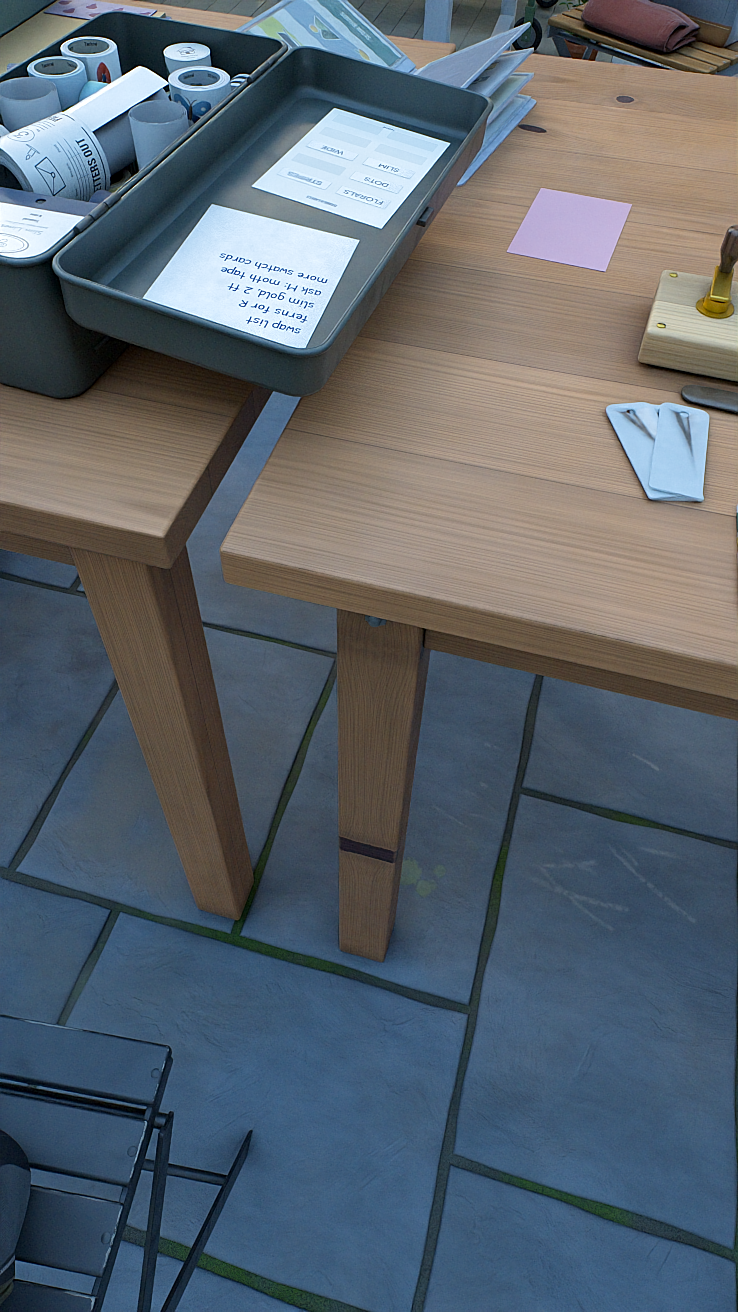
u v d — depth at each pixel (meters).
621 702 1.308
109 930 1.085
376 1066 0.992
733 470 0.506
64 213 0.513
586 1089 0.983
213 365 0.465
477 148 0.635
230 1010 1.025
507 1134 0.954
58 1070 0.570
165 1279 0.872
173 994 1.035
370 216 0.578
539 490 0.493
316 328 0.501
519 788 1.219
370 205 0.587
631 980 1.057
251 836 1.162
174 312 0.446
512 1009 1.033
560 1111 0.969
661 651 0.426
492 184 0.719
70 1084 0.565
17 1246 0.514
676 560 0.461
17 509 0.481
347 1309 0.864
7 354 0.515
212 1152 0.938
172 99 0.626
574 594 0.445
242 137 0.613
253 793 1.201
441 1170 0.936
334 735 1.261
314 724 1.277
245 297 0.510
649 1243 0.899
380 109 0.666
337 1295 0.867
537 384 0.554
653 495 0.487
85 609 1.396
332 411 0.533
